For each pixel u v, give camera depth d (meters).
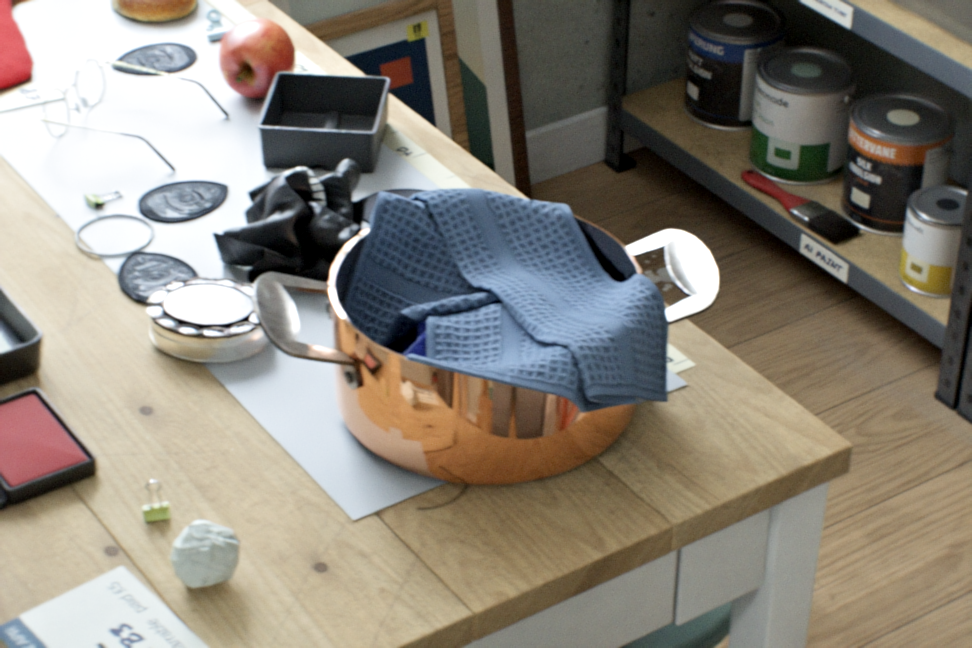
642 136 3.404
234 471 1.637
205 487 1.621
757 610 1.753
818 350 3.085
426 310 1.666
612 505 1.608
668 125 3.380
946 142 3.053
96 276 1.858
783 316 3.156
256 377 1.736
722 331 3.122
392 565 1.549
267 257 1.819
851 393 3.000
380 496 1.612
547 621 1.592
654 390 1.615
